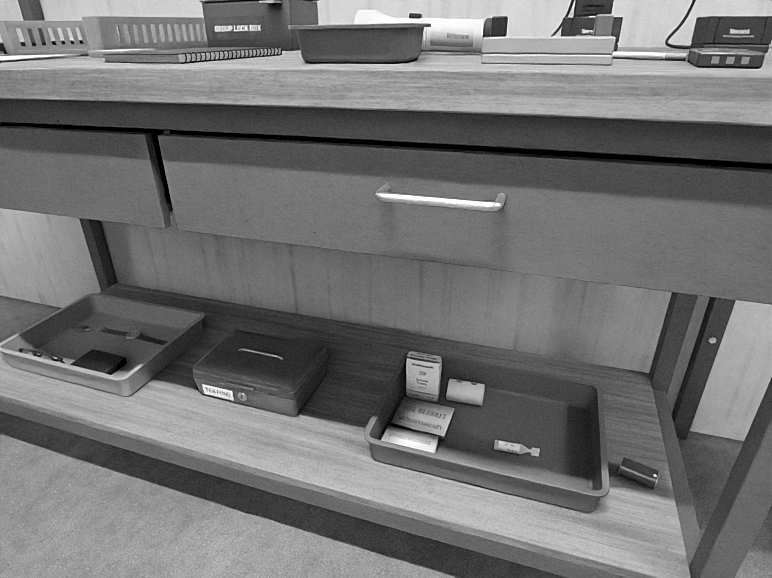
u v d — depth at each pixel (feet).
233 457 3.100
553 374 3.794
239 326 4.472
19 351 3.960
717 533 2.161
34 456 4.066
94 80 1.990
